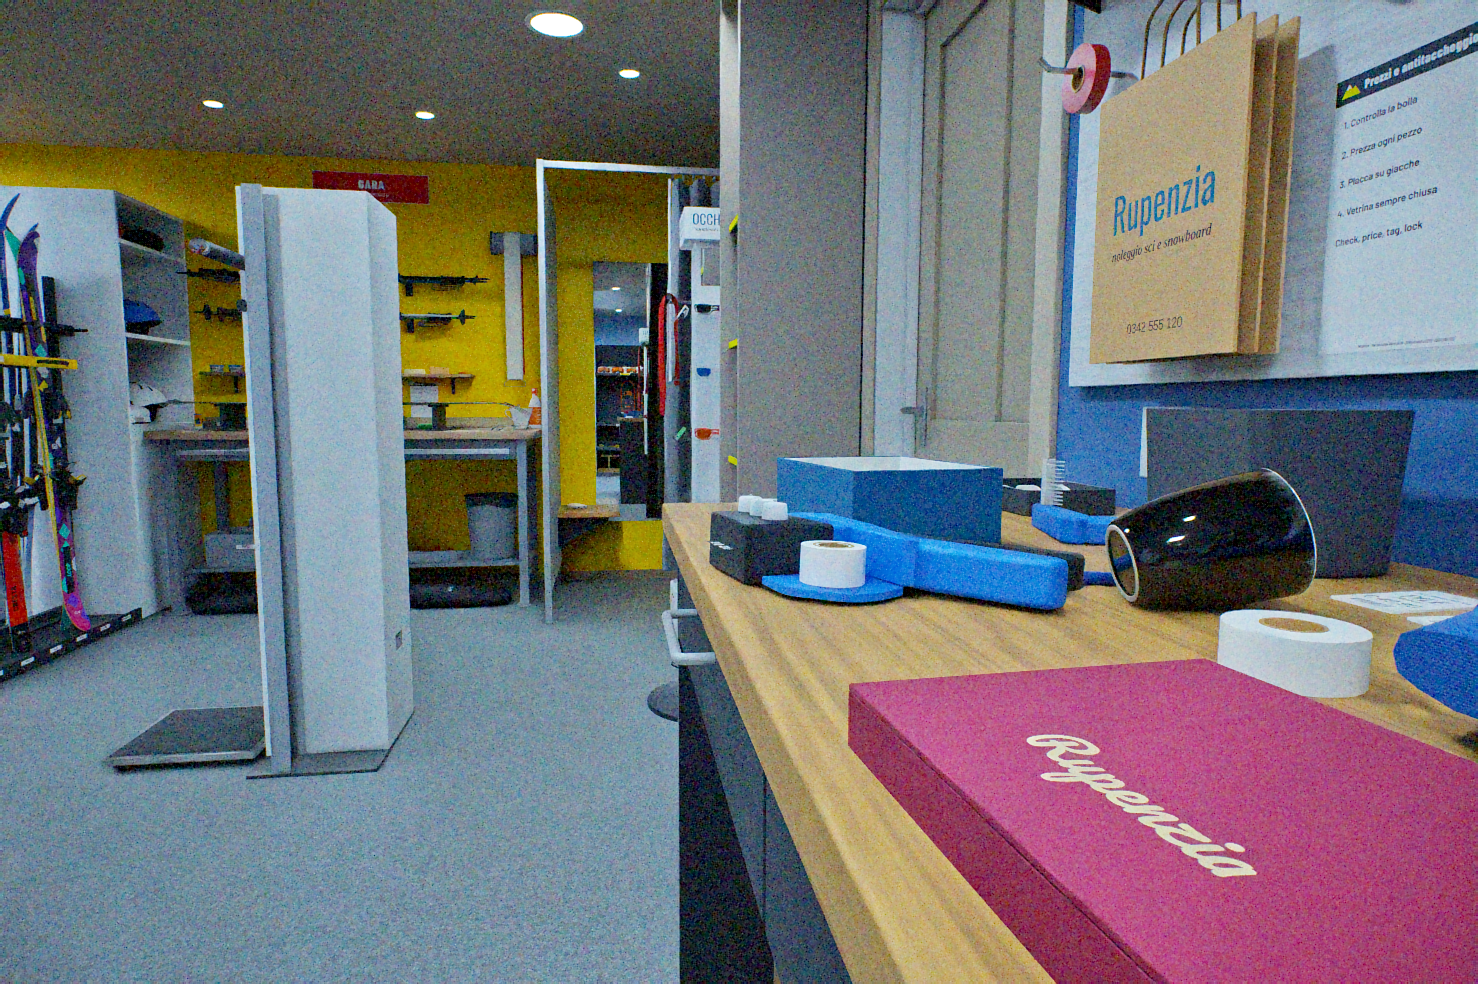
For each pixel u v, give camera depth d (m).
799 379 2.218
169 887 1.817
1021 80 1.636
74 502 3.697
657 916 1.721
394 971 1.551
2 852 1.956
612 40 3.108
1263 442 0.625
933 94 2.041
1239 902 0.182
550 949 1.616
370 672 2.488
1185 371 0.966
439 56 3.257
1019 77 1.643
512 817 2.132
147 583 4.117
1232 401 0.921
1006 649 0.460
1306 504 0.637
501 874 1.873
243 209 2.205
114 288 3.912
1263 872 0.194
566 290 4.851
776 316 2.192
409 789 2.285
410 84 3.543
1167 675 0.337
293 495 2.407
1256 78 0.783
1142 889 0.187
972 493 0.770
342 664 2.474
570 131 4.143
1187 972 0.160
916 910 0.221
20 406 3.727
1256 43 0.783
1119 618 0.528
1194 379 0.951
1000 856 0.216
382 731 2.510
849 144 2.176
